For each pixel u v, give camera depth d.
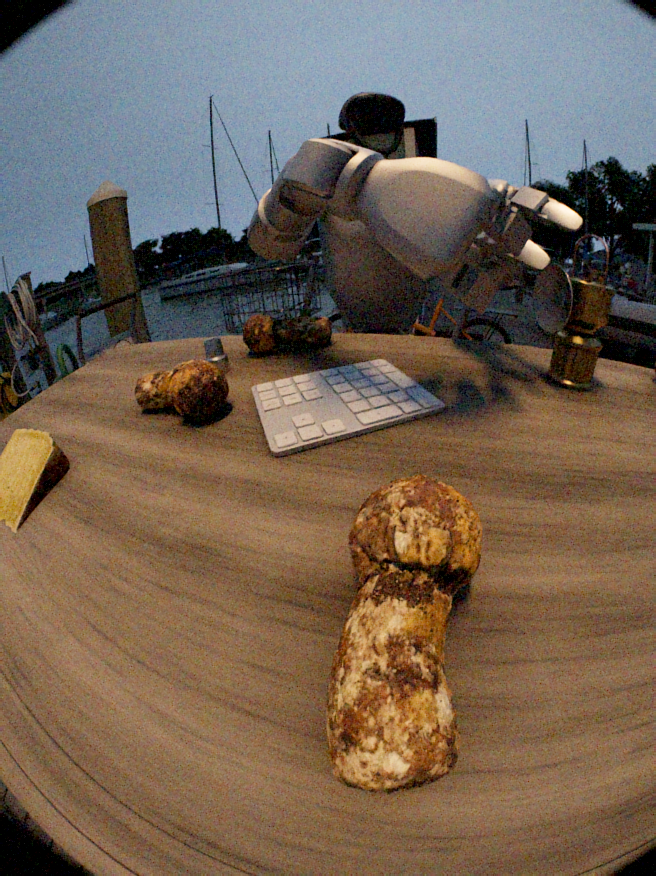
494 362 0.363
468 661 0.101
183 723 0.077
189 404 0.252
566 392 0.291
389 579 0.099
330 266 0.517
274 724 0.083
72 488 0.198
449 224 0.164
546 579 0.127
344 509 0.180
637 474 0.177
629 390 0.295
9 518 0.156
